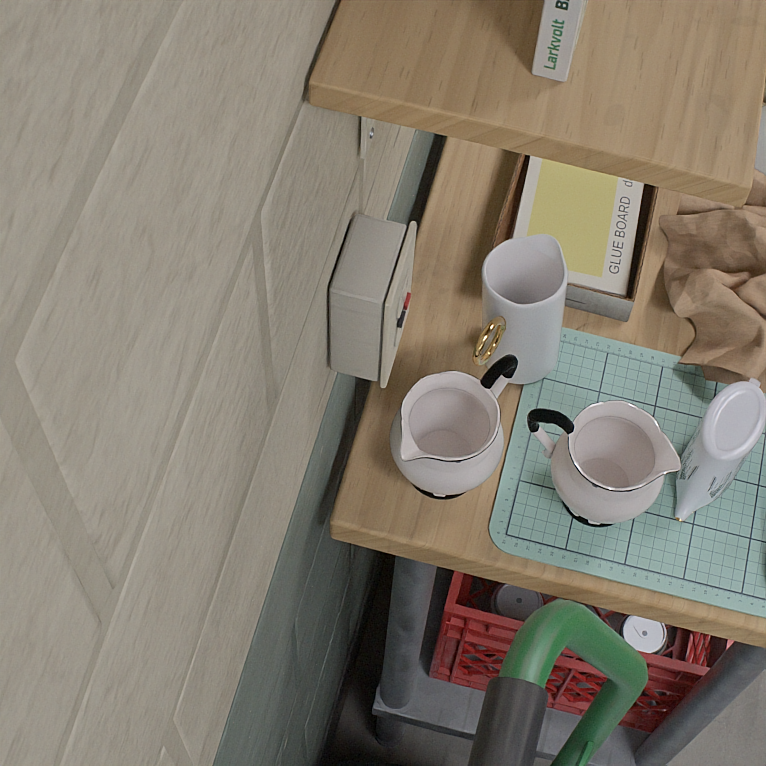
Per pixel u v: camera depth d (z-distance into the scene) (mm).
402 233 897
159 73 426
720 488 1078
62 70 345
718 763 1893
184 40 443
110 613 538
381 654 1966
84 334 419
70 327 404
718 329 1164
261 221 640
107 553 507
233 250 592
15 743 444
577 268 1194
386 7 665
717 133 632
